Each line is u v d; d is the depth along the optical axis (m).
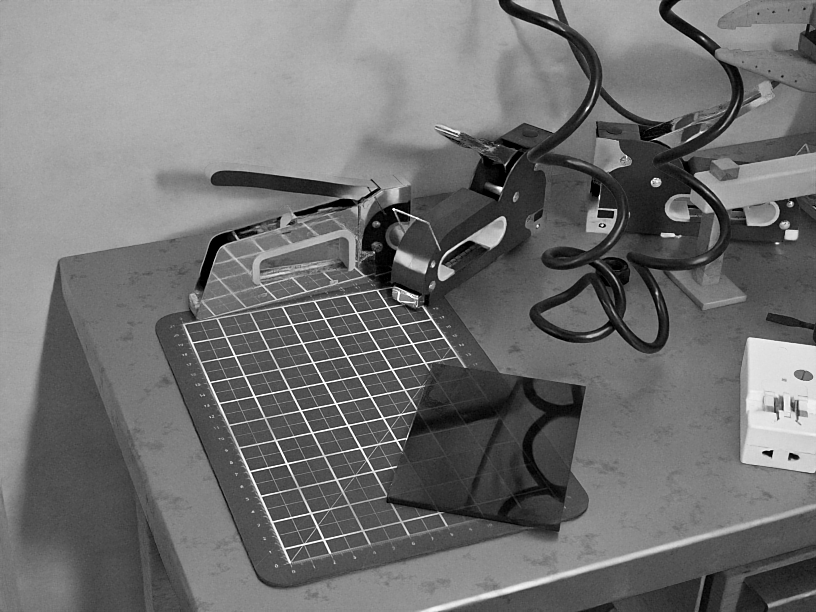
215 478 0.929
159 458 0.944
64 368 1.208
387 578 0.859
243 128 1.152
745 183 1.084
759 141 1.360
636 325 1.093
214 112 1.134
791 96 1.354
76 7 1.046
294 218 1.068
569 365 1.047
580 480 0.940
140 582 1.369
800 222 1.234
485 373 1.030
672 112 1.310
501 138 1.154
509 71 1.219
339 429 0.971
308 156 1.189
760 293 1.137
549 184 1.186
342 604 0.840
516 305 1.111
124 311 1.085
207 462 0.942
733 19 0.919
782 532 0.928
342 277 1.111
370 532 0.888
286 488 0.919
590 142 1.293
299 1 1.111
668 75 1.286
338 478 0.929
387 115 1.197
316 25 1.128
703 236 1.115
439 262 1.084
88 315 1.079
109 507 1.306
